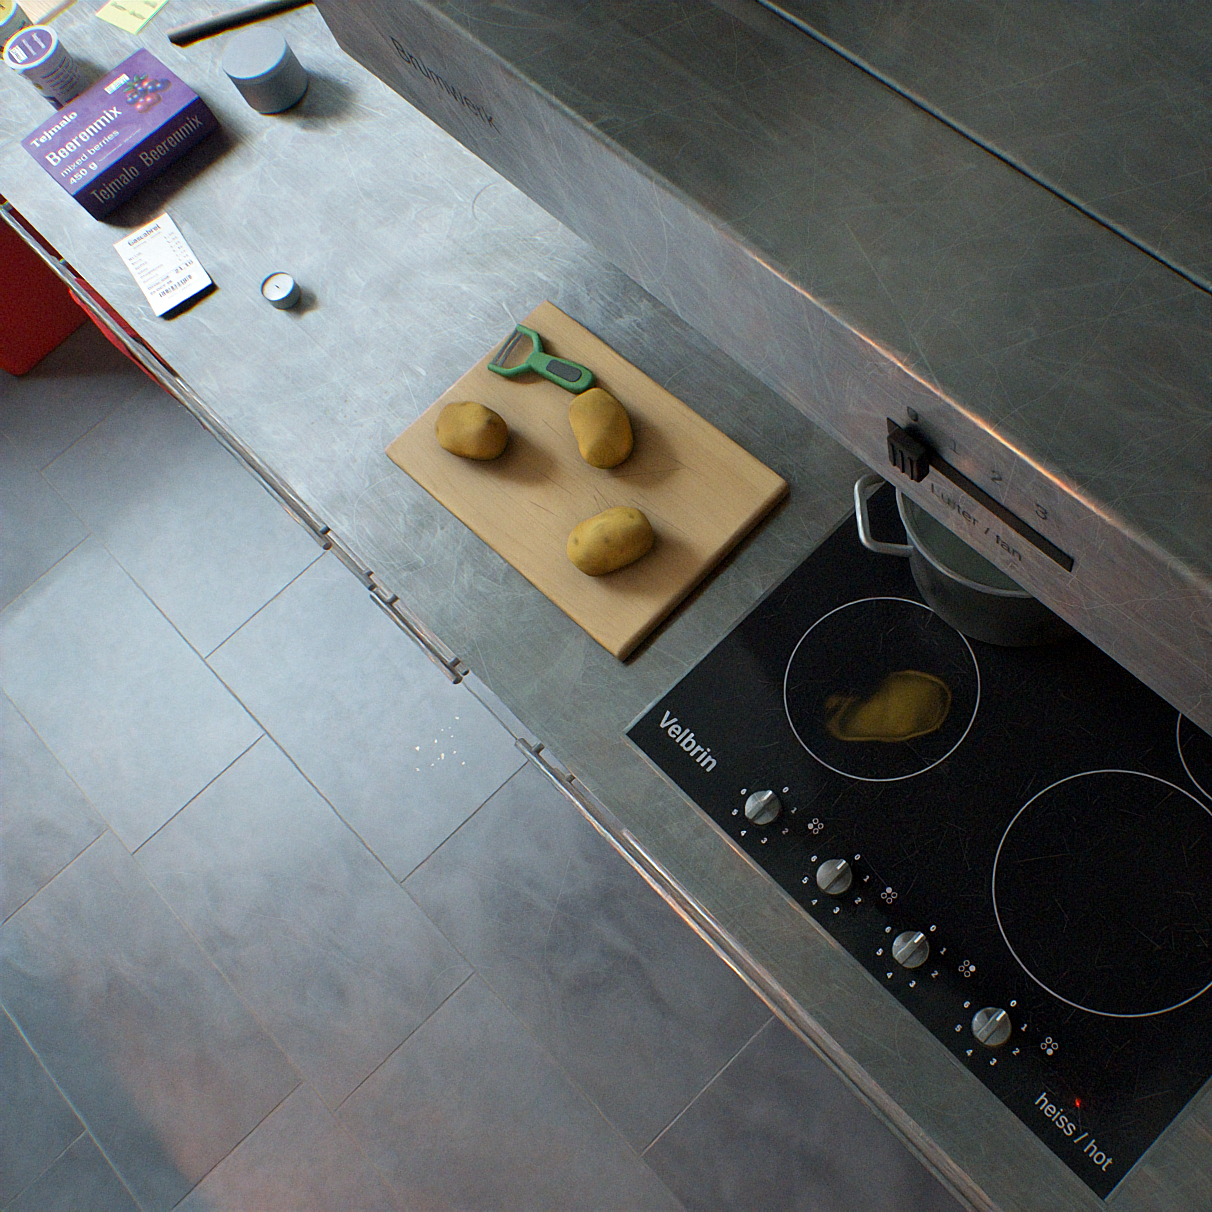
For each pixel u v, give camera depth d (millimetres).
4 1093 2010
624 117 365
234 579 2298
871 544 1021
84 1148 1962
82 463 2437
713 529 1157
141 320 1361
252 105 1439
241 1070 1974
